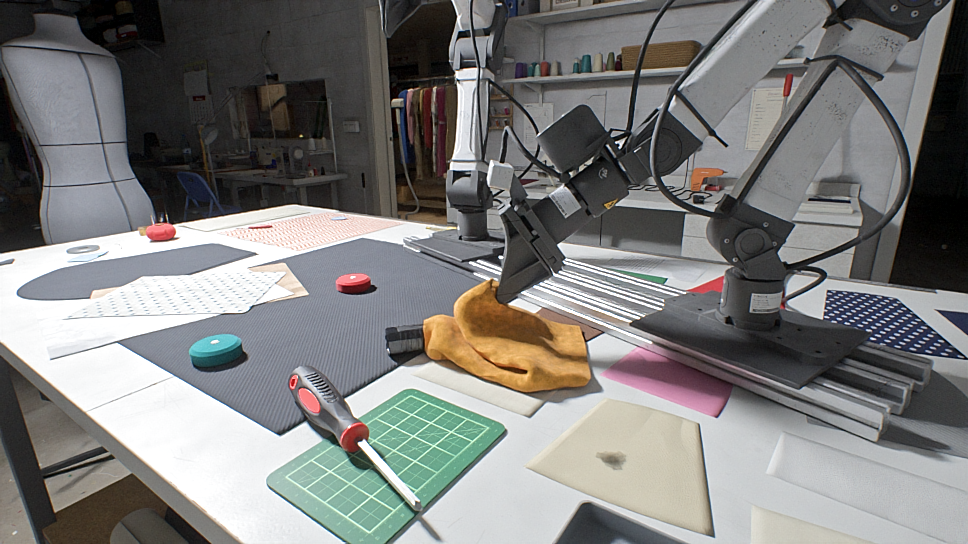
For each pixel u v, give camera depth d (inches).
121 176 63.21
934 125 271.16
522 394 20.94
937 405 19.60
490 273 34.20
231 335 25.27
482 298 24.28
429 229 53.14
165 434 18.74
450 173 38.14
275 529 14.26
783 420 18.89
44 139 56.57
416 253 42.47
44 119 55.75
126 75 250.74
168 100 232.42
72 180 58.53
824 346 20.64
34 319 30.23
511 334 24.39
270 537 13.99
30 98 54.65
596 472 16.28
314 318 29.46
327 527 14.19
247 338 26.88
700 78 20.19
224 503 15.28
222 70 201.18
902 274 146.97
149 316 29.96
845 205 84.14
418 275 37.27
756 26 19.32
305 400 18.96
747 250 21.19
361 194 171.51
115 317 29.85
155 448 17.94
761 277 21.31
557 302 29.55
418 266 39.57
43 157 57.68
